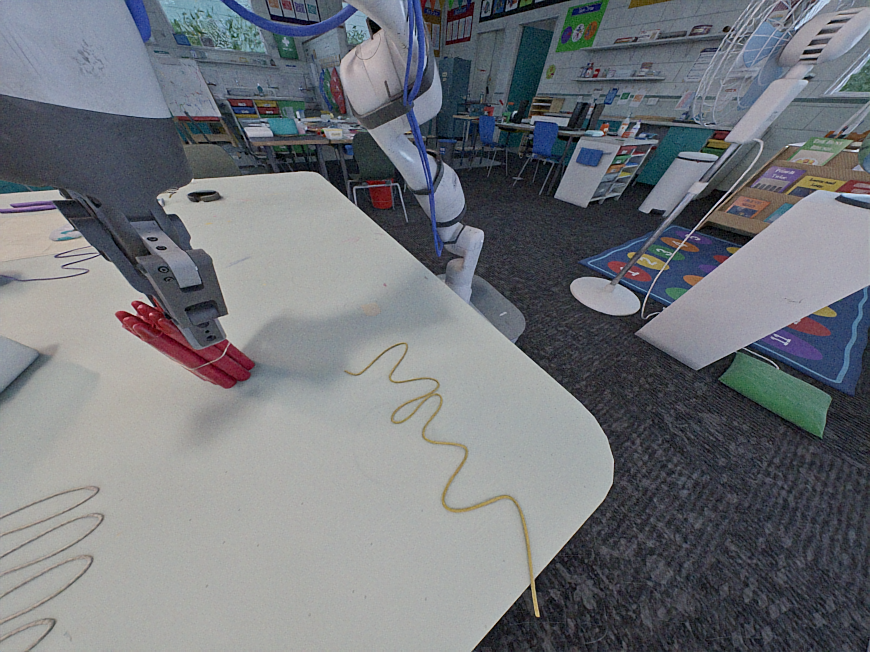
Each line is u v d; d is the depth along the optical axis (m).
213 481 0.174
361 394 0.229
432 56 0.233
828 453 0.819
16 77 0.075
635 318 1.306
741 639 0.522
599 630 0.523
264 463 0.183
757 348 1.161
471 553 0.151
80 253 0.395
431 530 0.159
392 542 0.154
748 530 0.659
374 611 0.133
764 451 0.815
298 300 0.328
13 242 0.411
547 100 4.462
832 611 0.556
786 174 1.889
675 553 0.619
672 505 0.694
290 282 0.358
